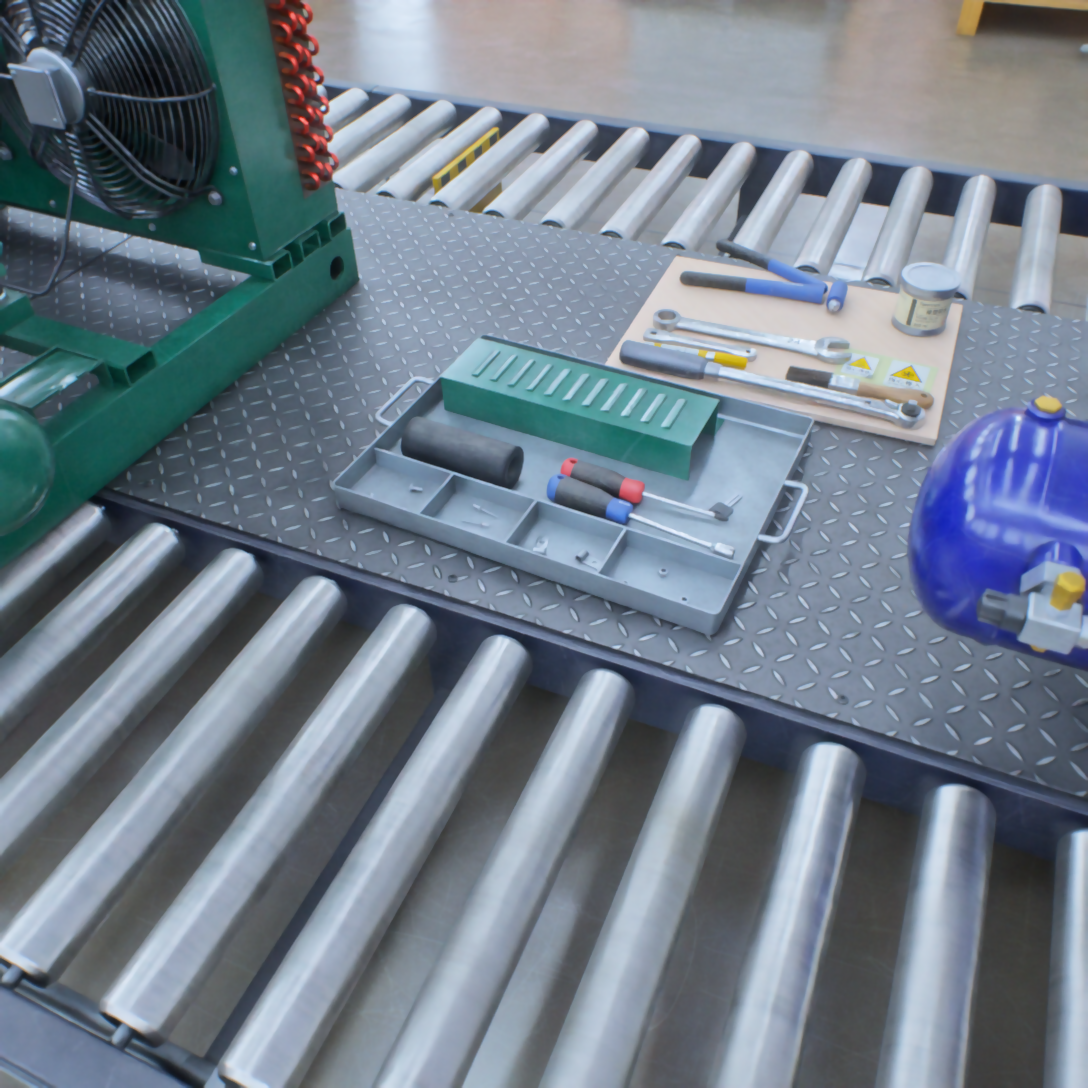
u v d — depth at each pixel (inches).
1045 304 56.00
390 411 49.40
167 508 44.46
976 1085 35.59
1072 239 83.73
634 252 61.44
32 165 54.81
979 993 37.97
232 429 48.56
